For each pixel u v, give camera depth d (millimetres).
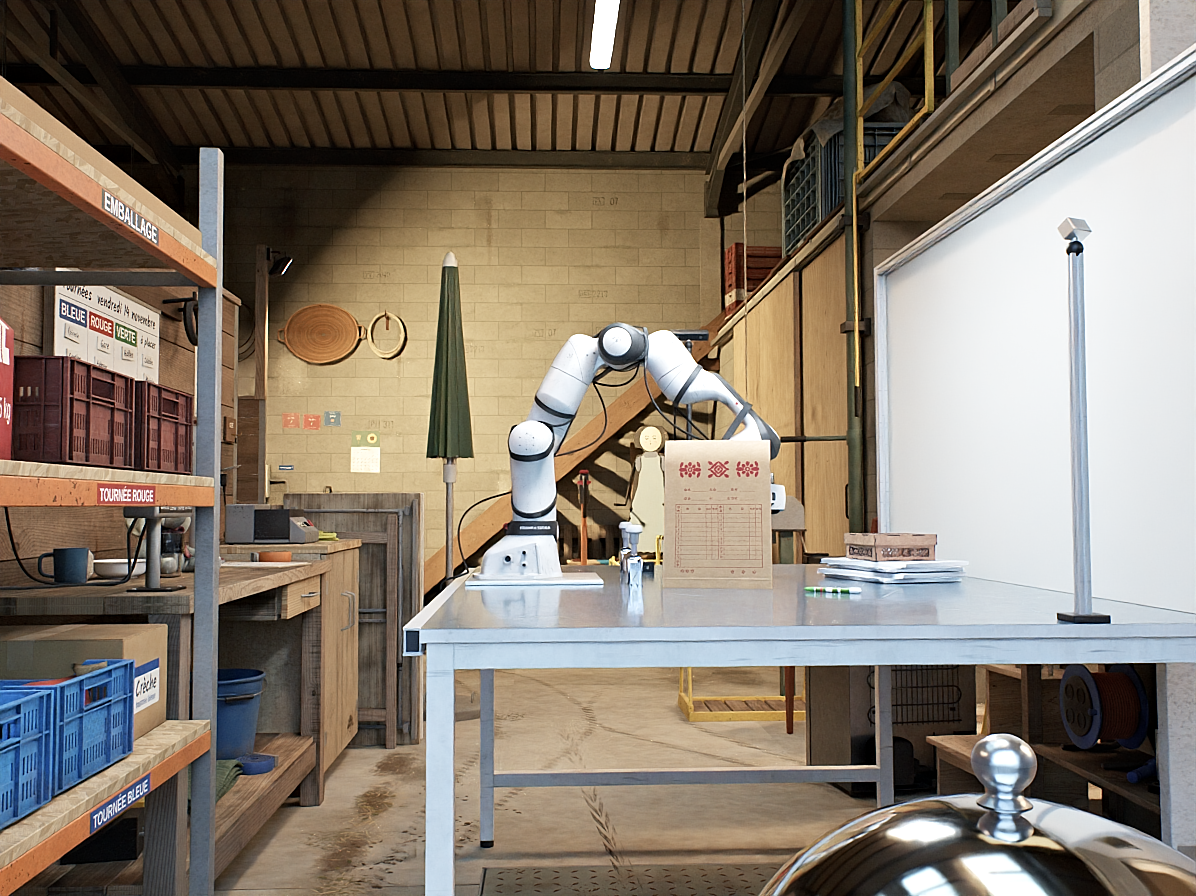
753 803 3935
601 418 11019
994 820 823
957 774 3820
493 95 10901
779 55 8529
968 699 4099
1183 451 1963
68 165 1640
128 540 2563
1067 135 2323
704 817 3760
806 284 7314
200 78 10389
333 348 11840
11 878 1466
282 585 3409
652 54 10274
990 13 9741
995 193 2682
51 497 1581
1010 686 3863
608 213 12071
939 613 1939
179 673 2416
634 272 12053
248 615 3396
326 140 11712
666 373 2764
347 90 10462
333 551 4172
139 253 2233
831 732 4162
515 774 3448
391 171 11993
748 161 11724
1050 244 2463
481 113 11214
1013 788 841
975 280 2878
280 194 11930
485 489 11874
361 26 9889
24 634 2133
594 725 5336
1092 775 3019
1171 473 1999
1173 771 2130
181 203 11767
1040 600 2200
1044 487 2491
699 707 5641
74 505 1658
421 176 12004
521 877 3161
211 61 10429
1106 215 2224
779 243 12136
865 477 6137
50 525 3002
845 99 6109
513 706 5850
